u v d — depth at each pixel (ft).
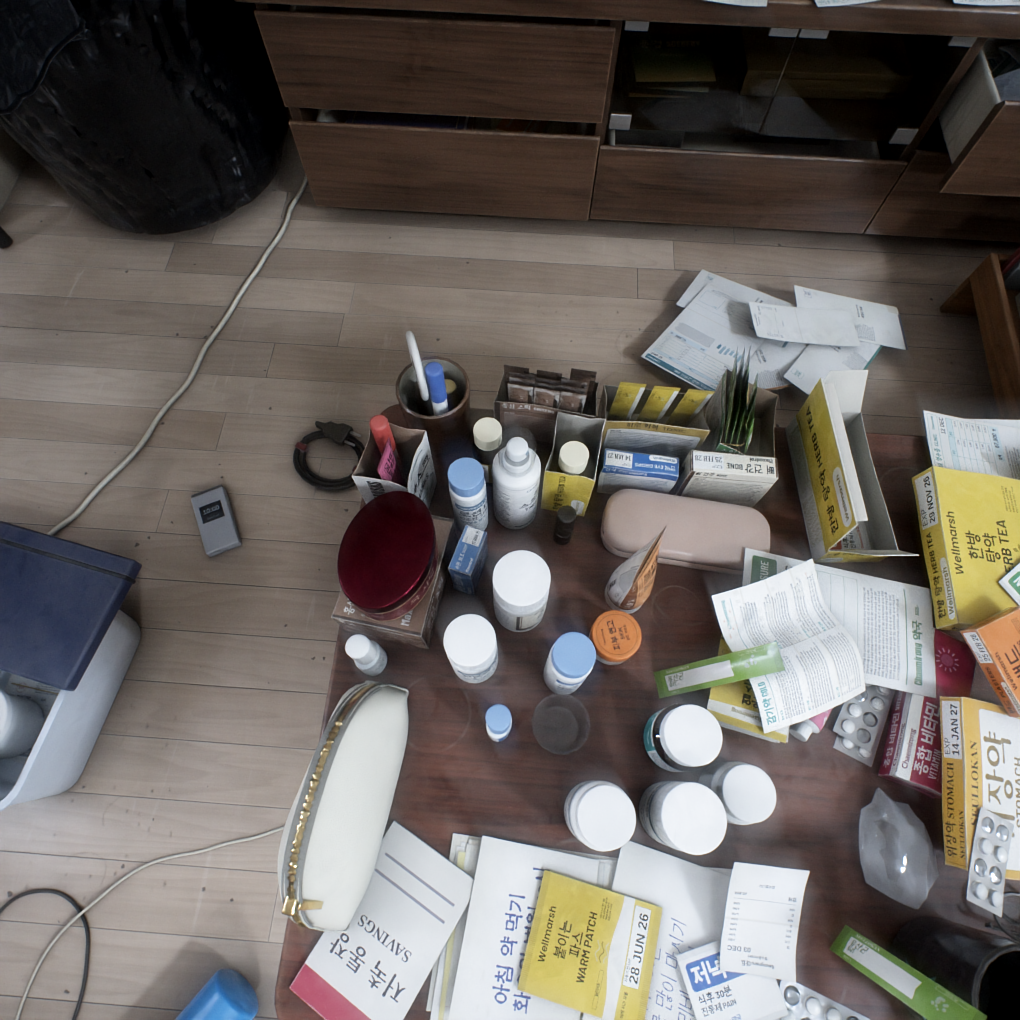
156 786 2.810
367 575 1.708
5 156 4.171
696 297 3.762
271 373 3.672
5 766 2.830
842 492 1.886
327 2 2.892
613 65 3.189
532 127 4.091
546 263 4.008
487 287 3.929
